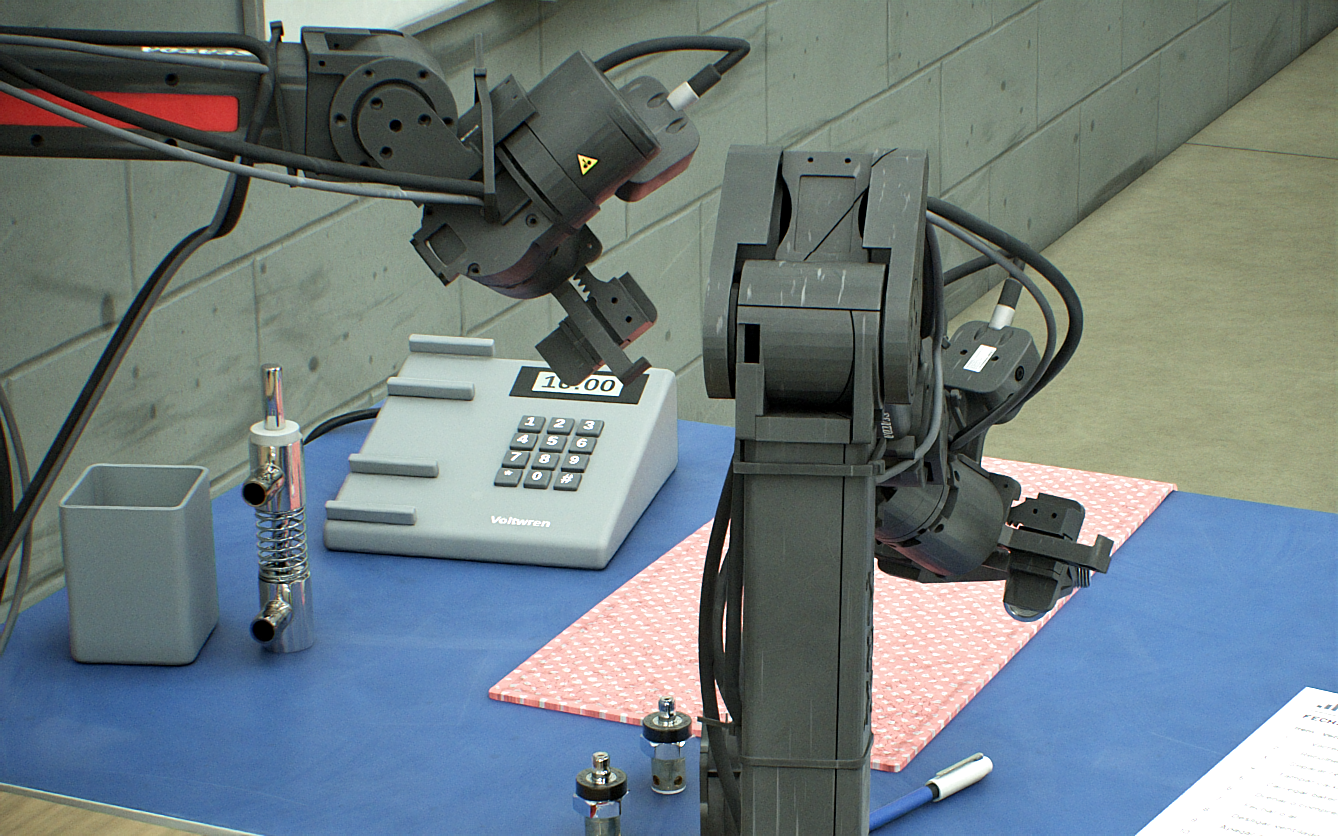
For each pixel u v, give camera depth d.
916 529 1.795
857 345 1.443
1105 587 2.217
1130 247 5.553
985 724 2.023
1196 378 4.949
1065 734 2.009
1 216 3.031
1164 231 5.636
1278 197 5.820
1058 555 1.827
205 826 1.903
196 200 3.306
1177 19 6.010
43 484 1.712
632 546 2.287
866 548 1.473
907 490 1.769
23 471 1.737
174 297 3.295
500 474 2.298
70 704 2.054
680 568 2.239
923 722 2.015
